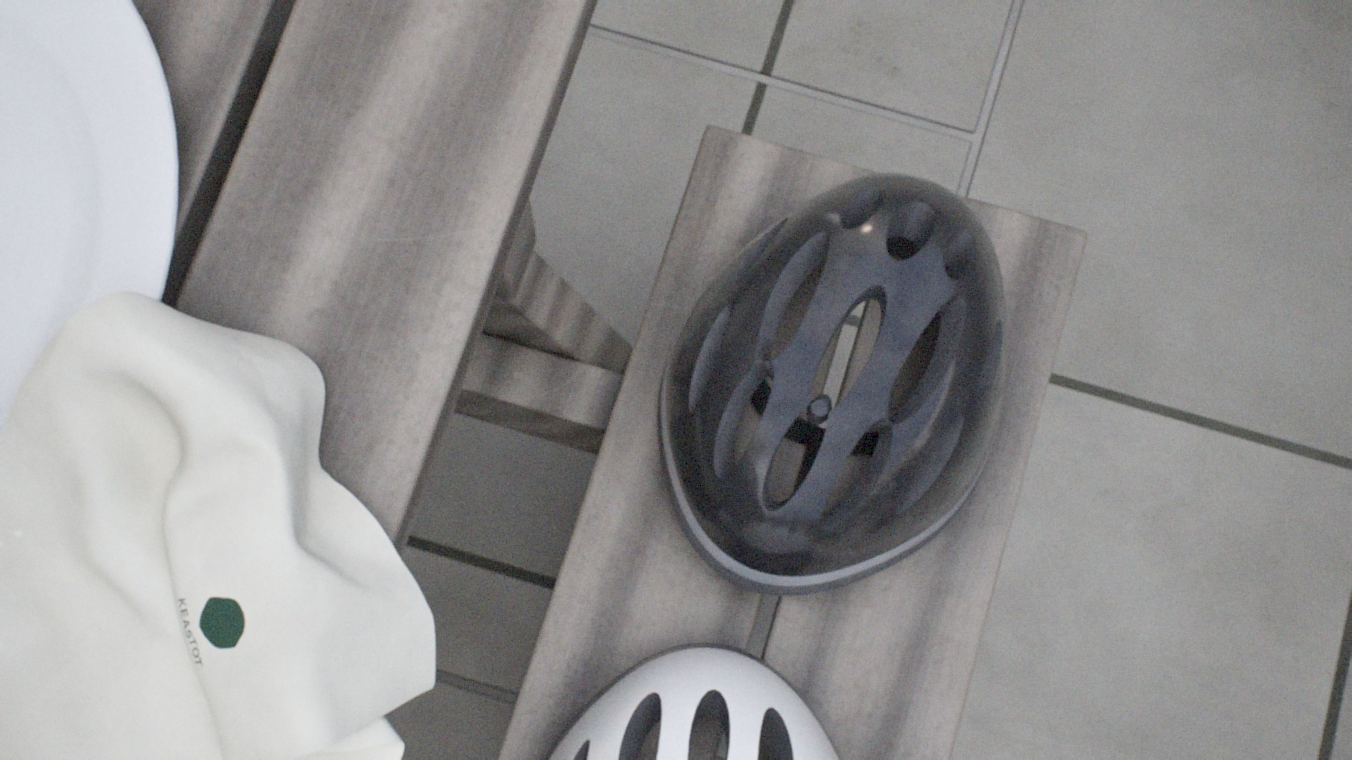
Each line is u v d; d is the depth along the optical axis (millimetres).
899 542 1075
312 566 779
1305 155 1681
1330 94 1697
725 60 1701
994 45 1708
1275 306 1643
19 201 874
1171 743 1540
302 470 815
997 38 1710
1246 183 1673
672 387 1096
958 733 1540
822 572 1066
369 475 848
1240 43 1710
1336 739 1542
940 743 1104
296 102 898
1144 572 1577
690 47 1704
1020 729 1541
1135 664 1557
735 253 1186
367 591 800
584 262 1647
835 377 1621
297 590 774
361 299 871
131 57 876
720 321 1073
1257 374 1626
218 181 913
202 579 780
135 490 803
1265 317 1640
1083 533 1586
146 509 806
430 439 856
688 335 1096
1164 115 1691
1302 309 1642
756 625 1562
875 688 1112
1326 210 1667
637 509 1140
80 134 877
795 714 1021
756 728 995
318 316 869
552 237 1654
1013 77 1699
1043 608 1568
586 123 1683
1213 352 1631
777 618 1123
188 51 904
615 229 1656
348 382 860
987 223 1193
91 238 861
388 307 870
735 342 1051
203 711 814
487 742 1533
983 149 1680
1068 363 1627
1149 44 1709
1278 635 1565
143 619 804
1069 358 1628
